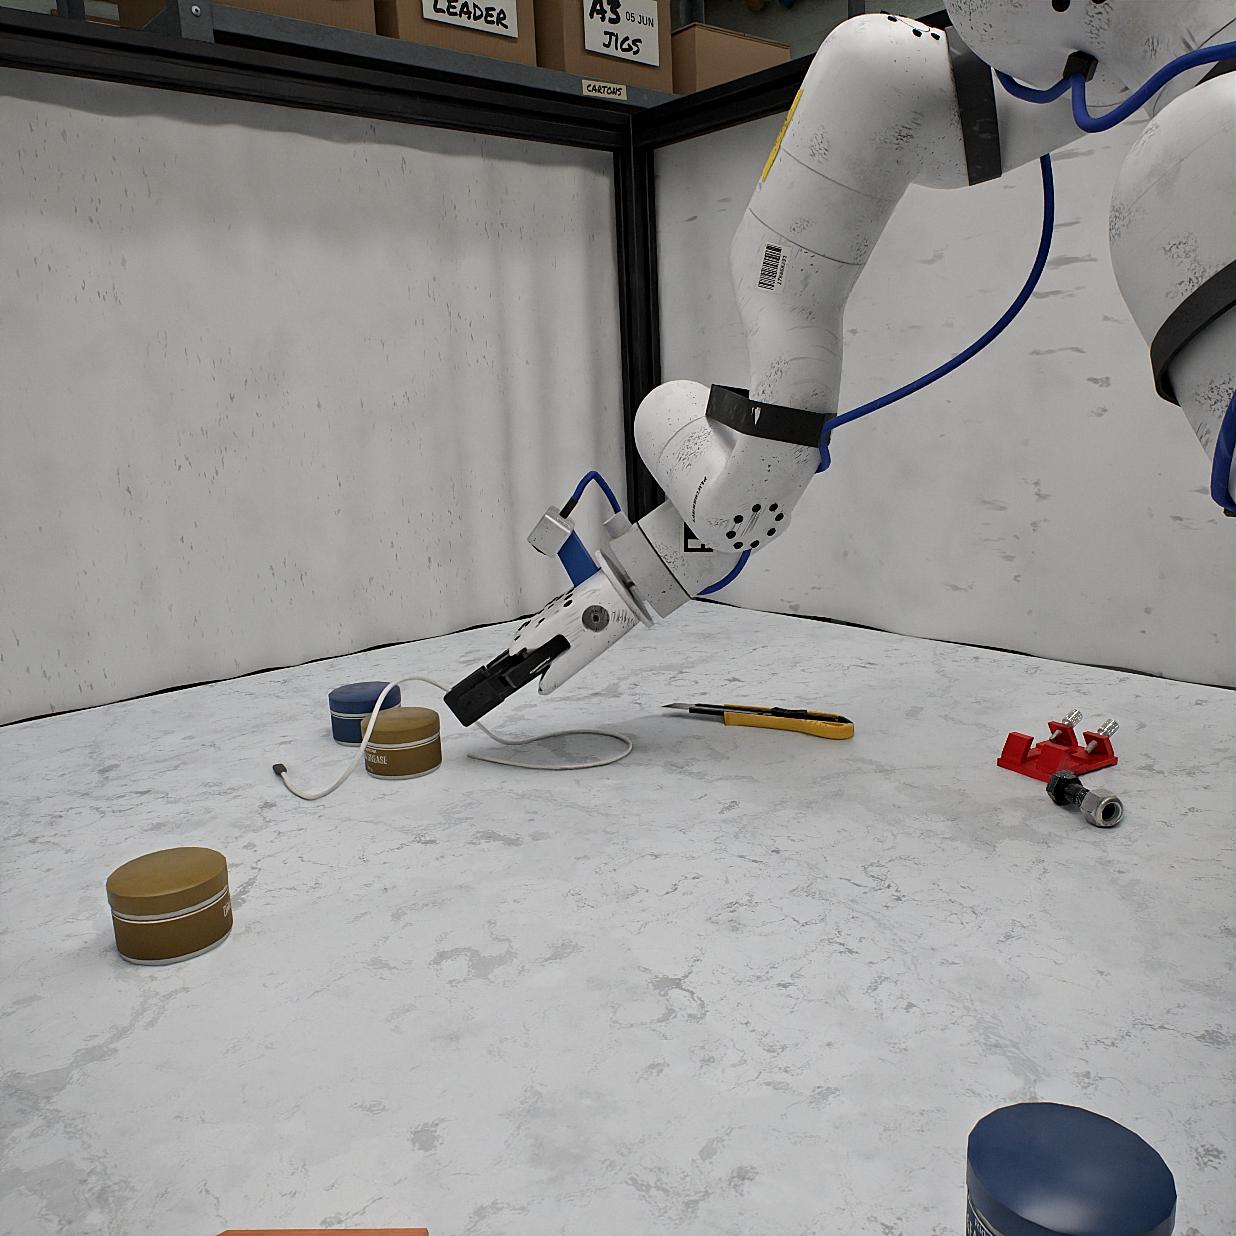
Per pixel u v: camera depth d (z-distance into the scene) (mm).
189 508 1158
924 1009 517
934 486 1209
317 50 1249
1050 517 1111
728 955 574
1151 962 549
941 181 676
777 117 1296
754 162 1327
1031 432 1115
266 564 1222
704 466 730
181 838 763
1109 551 1079
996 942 575
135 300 1098
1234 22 447
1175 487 1013
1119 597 1081
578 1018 522
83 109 1042
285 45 1227
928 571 1232
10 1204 416
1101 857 670
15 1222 406
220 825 783
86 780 892
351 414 1268
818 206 637
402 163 1257
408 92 1209
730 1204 399
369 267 1254
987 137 637
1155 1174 346
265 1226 399
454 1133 445
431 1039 510
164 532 1149
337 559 1272
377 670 1213
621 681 1122
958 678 1079
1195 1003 512
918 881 649
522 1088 471
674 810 774
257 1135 449
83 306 1063
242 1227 399
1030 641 1156
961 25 536
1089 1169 349
